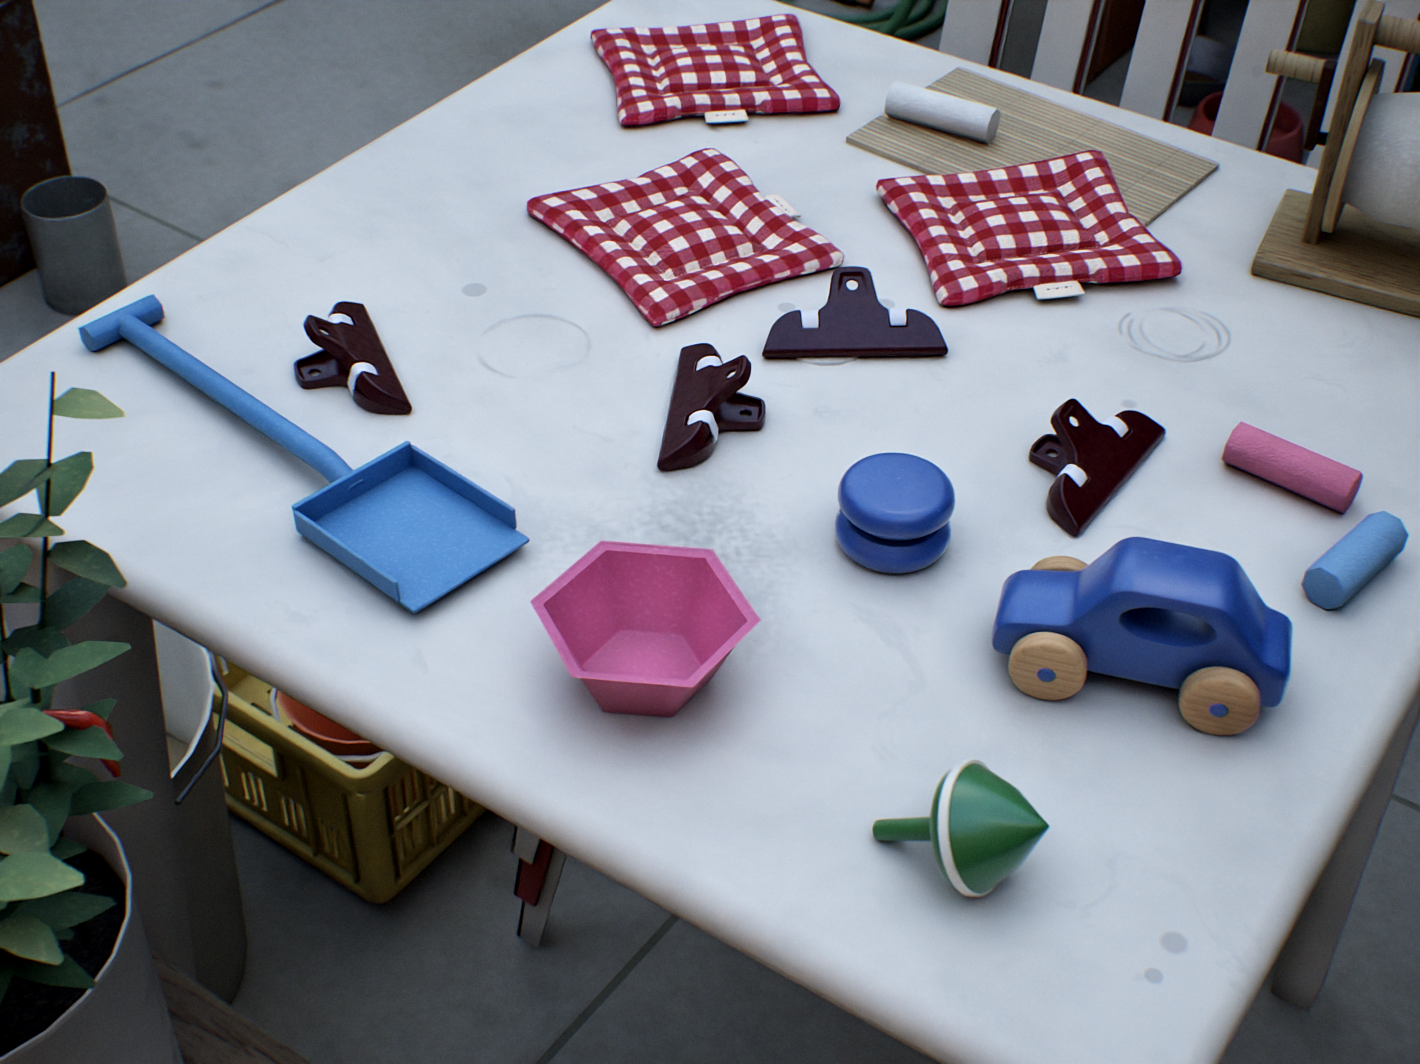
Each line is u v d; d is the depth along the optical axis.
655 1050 1.472
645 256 1.050
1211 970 0.693
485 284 1.034
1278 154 2.518
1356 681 0.810
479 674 0.803
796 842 0.736
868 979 0.689
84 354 0.976
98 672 1.016
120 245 2.351
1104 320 1.019
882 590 0.849
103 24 2.825
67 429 0.927
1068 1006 0.680
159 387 0.955
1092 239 1.062
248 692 1.743
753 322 1.011
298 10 2.873
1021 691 0.802
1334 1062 1.475
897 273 1.051
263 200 2.440
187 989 1.020
